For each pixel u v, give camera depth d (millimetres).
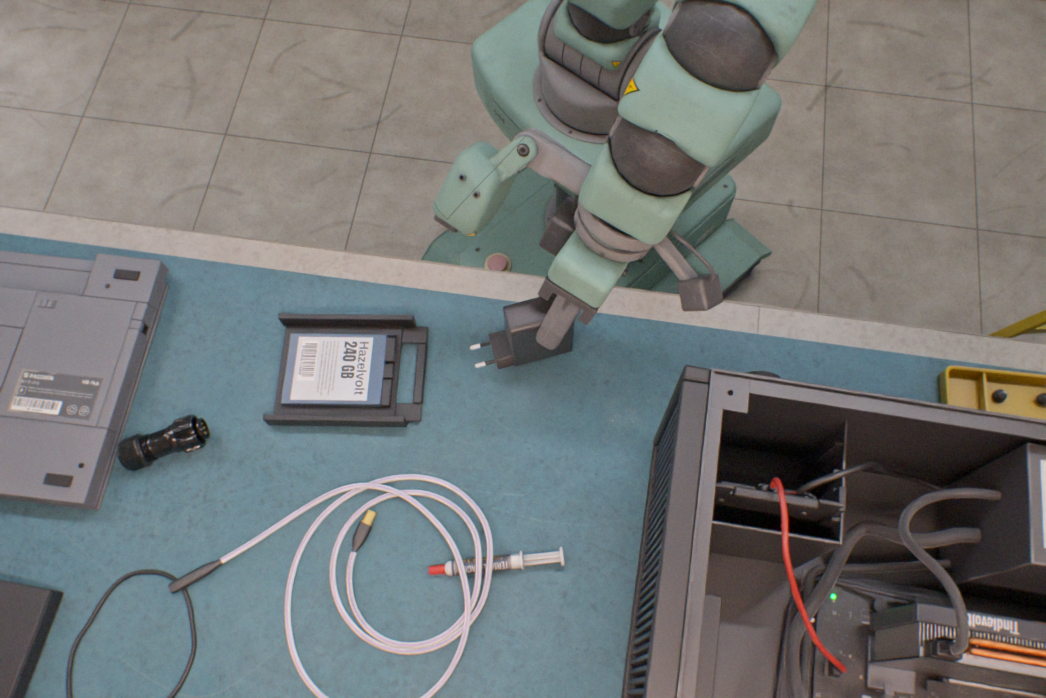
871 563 747
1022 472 615
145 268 818
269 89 1973
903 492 770
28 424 761
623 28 1009
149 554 750
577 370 814
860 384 809
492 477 776
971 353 823
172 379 809
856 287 1793
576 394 805
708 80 542
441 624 729
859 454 733
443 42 2024
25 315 800
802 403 645
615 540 755
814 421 676
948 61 2008
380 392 789
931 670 650
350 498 768
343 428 792
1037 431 603
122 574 743
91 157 1904
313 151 1911
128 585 740
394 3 2066
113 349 787
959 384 806
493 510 765
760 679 712
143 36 2027
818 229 1843
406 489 771
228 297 840
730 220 1732
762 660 717
